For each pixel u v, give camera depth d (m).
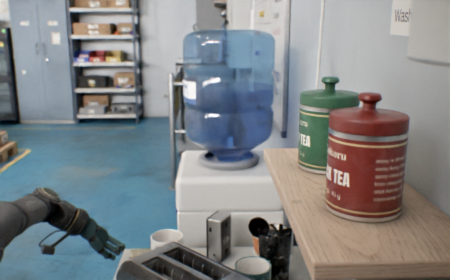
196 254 0.876
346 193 0.487
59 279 2.554
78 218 1.045
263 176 1.299
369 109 0.491
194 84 1.285
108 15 6.758
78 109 6.837
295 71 1.431
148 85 7.003
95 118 7.014
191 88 1.298
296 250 1.269
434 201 0.541
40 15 6.286
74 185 4.062
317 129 0.631
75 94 6.522
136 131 6.142
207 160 1.374
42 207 0.954
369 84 0.761
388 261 0.407
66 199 3.734
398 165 0.477
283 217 1.316
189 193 1.289
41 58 6.414
